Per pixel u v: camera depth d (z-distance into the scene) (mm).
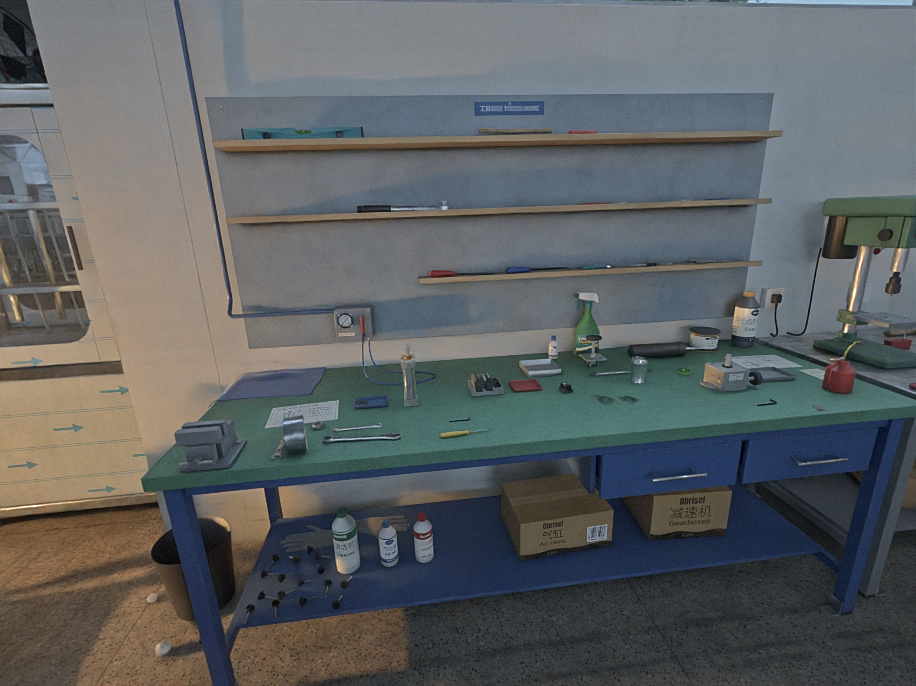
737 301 1964
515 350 1946
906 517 1794
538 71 1652
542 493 1767
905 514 1811
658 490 1351
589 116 1675
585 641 1523
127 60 1488
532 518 1626
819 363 1733
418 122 1608
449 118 1617
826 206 1819
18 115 1633
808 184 1902
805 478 2069
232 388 1651
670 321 2000
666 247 1855
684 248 1865
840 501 1903
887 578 1730
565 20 1616
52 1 1421
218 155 1559
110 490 2082
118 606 1731
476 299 1815
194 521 1200
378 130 1599
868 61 1791
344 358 1861
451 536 1781
